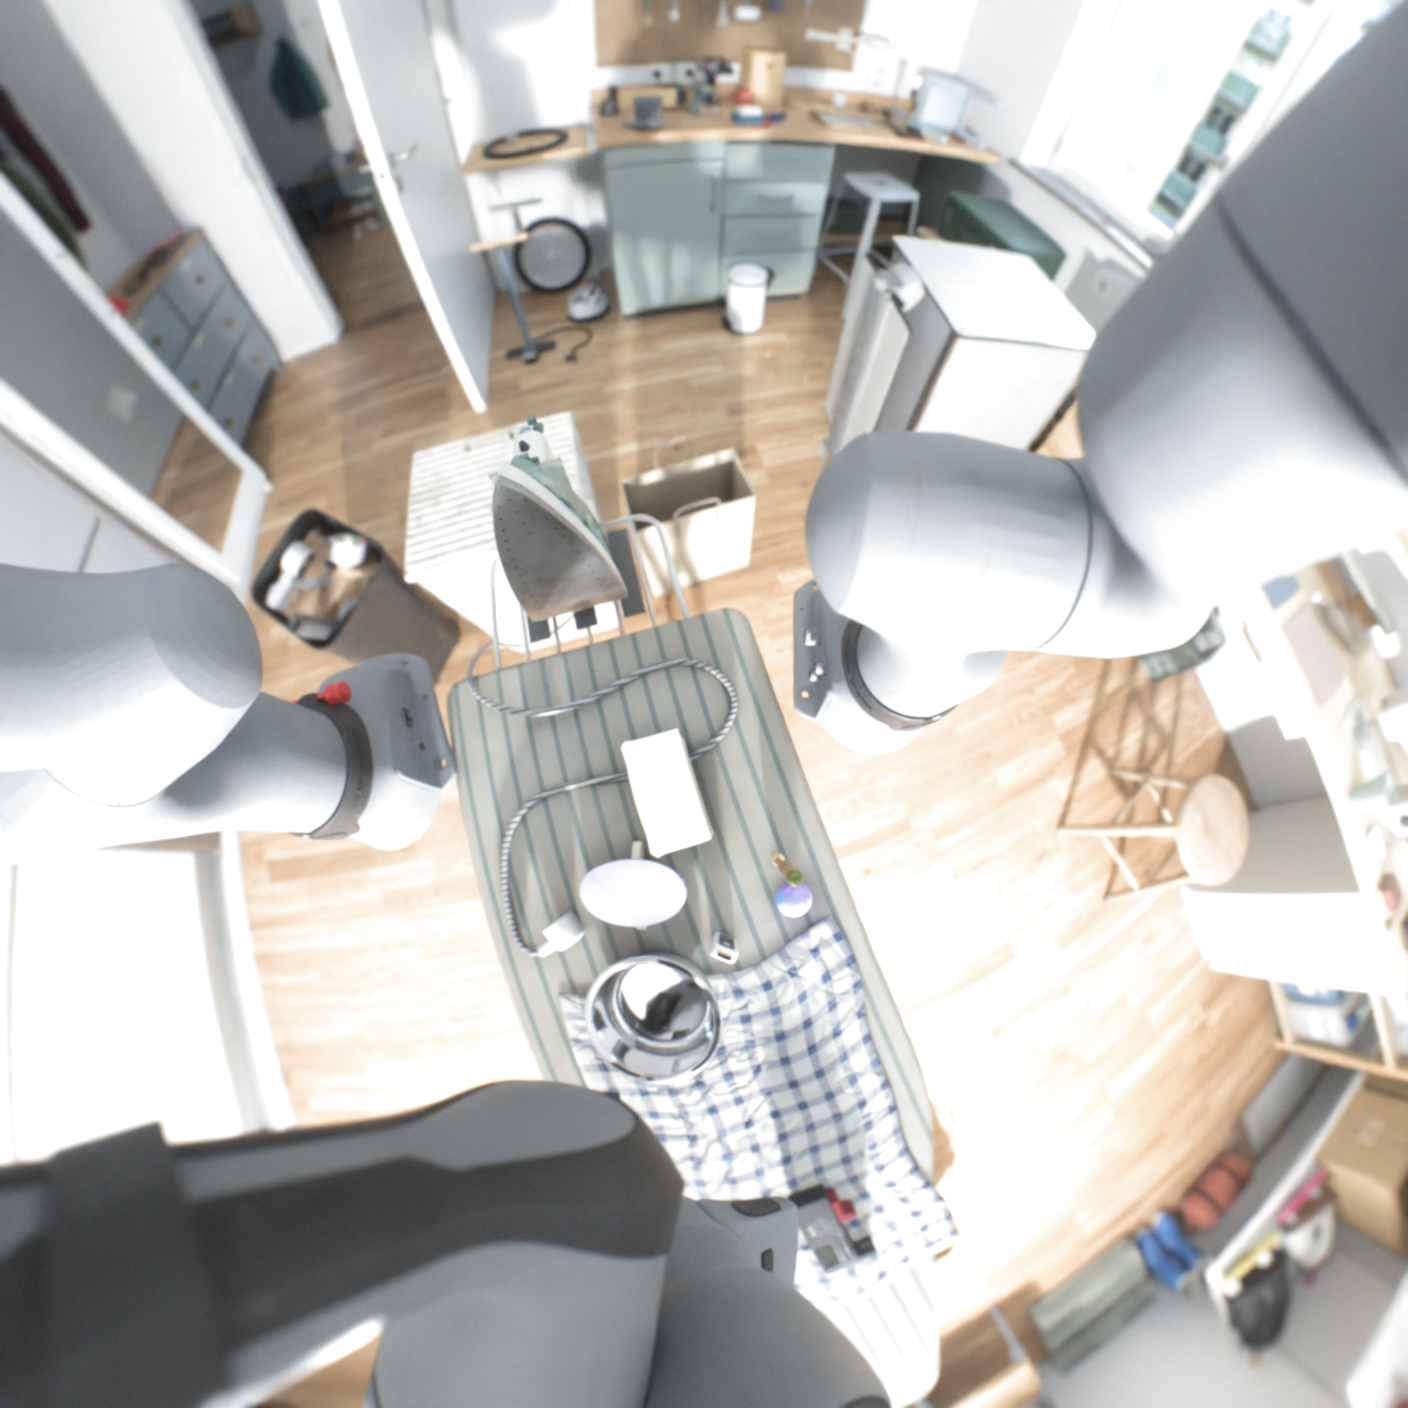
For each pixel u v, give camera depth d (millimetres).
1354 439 66
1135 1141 800
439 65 1097
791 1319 66
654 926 404
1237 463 94
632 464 1704
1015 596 211
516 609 1092
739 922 419
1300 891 809
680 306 2126
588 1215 68
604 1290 53
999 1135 839
